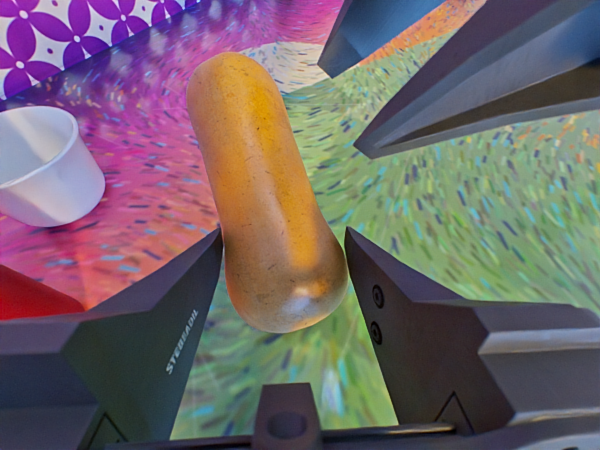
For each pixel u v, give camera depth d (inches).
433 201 9.12
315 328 6.90
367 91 12.70
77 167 7.55
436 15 17.36
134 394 2.59
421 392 2.93
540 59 2.68
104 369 2.18
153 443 2.19
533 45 2.55
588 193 9.28
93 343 2.06
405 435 2.32
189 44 15.35
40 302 5.71
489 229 8.50
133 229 8.56
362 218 8.75
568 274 7.67
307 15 17.45
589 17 2.38
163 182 9.64
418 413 3.02
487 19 2.27
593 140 10.76
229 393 6.14
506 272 7.71
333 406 5.99
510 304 2.26
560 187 9.43
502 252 8.06
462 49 2.42
